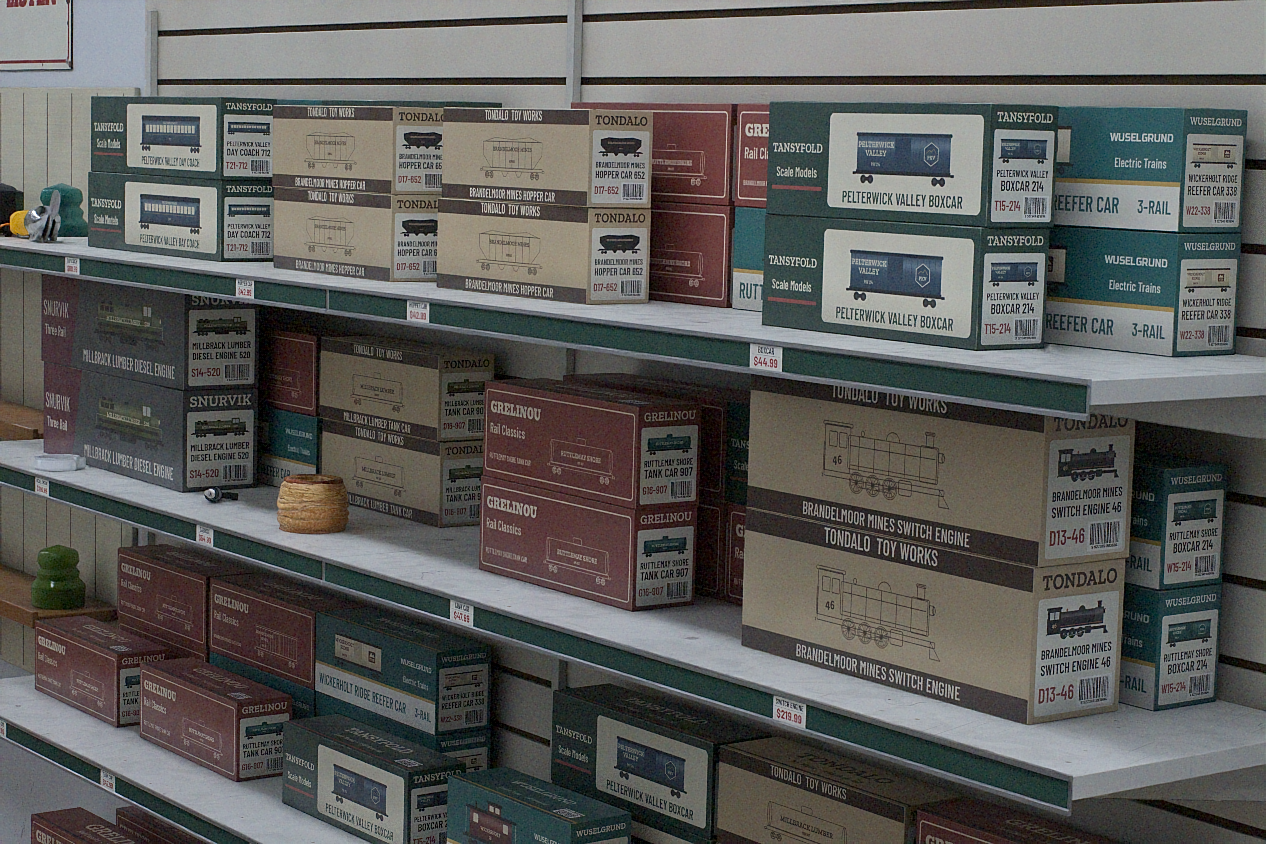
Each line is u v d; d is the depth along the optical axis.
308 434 3.517
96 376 3.733
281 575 3.819
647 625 2.652
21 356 4.554
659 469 2.723
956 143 2.299
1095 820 2.515
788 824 2.726
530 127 2.837
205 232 3.469
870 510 2.392
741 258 2.749
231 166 3.429
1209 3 2.355
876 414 2.379
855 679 2.412
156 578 3.914
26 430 4.157
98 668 3.804
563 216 2.796
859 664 2.414
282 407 3.577
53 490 3.621
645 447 2.709
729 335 2.381
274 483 3.601
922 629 2.342
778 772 2.735
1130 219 2.305
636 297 2.810
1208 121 2.269
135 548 4.016
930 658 2.335
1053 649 2.248
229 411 3.547
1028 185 2.298
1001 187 2.279
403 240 3.091
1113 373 2.095
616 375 3.036
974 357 2.216
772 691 2.354
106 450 3.715
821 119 2.446
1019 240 2.303
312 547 3.088
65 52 4.368
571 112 2.771
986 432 2.265
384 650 3.385
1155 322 2.288
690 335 2.433
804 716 2.321
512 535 2.904
